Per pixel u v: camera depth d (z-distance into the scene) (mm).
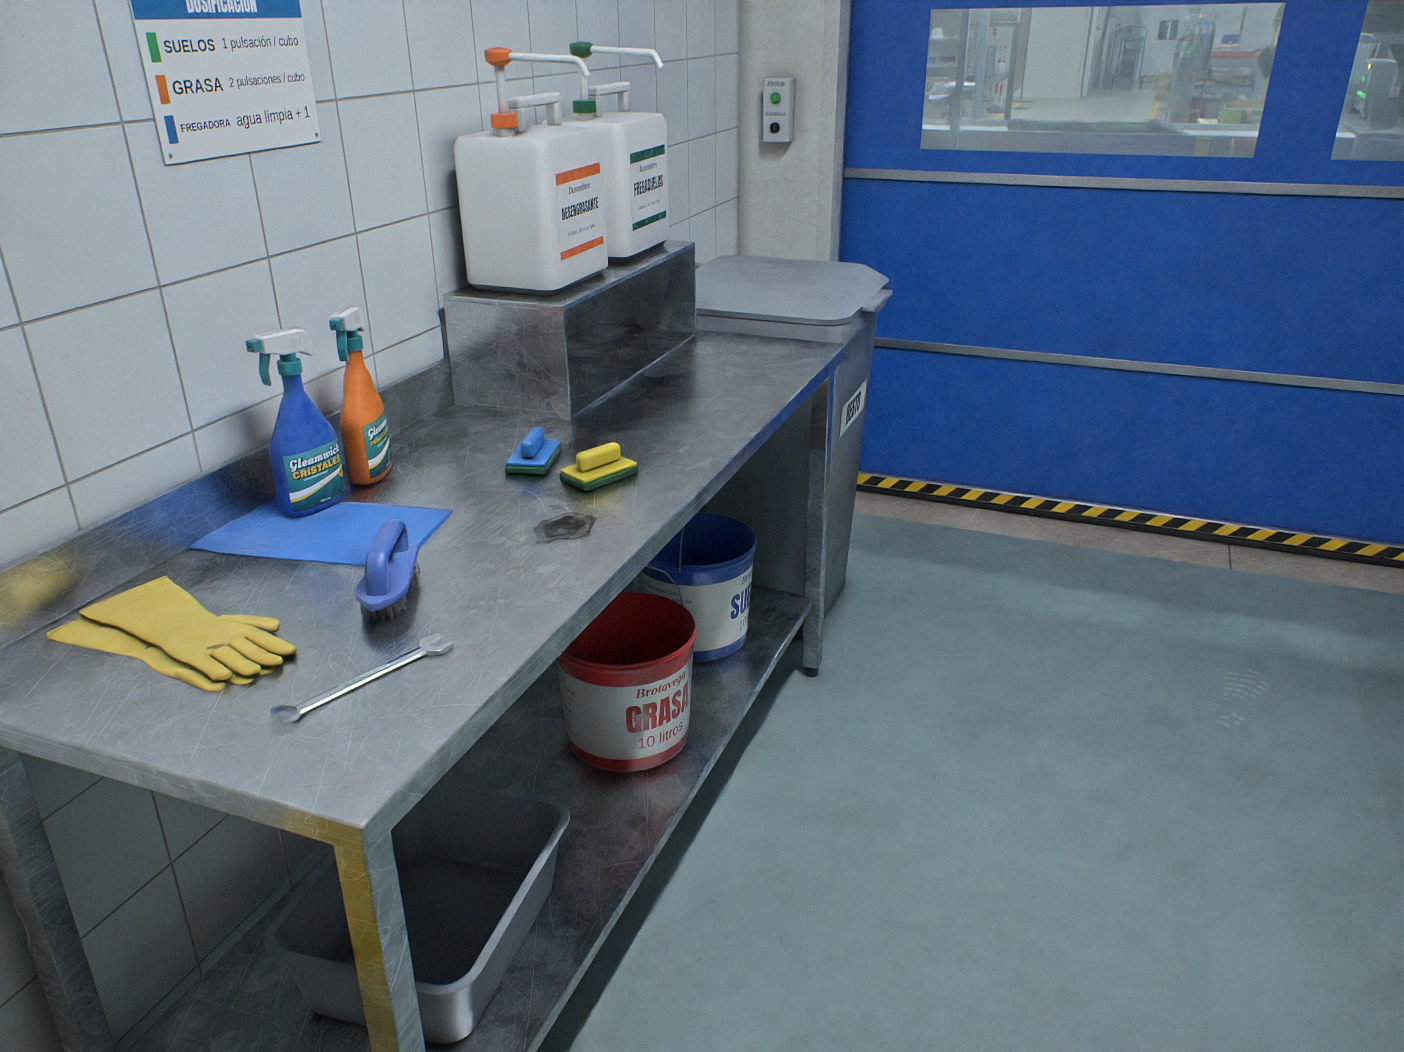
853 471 2976
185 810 1630
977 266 3356
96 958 1522
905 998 1874
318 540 1551
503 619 1351
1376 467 3177
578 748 2089
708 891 2101
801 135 3229
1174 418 3327
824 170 3243
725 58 3107
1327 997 1876
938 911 2051
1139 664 2805
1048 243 3254
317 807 1037
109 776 1133
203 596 1412
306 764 1096
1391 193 2888
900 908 2058
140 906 1580
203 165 1482
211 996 1618
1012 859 2173
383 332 1882
